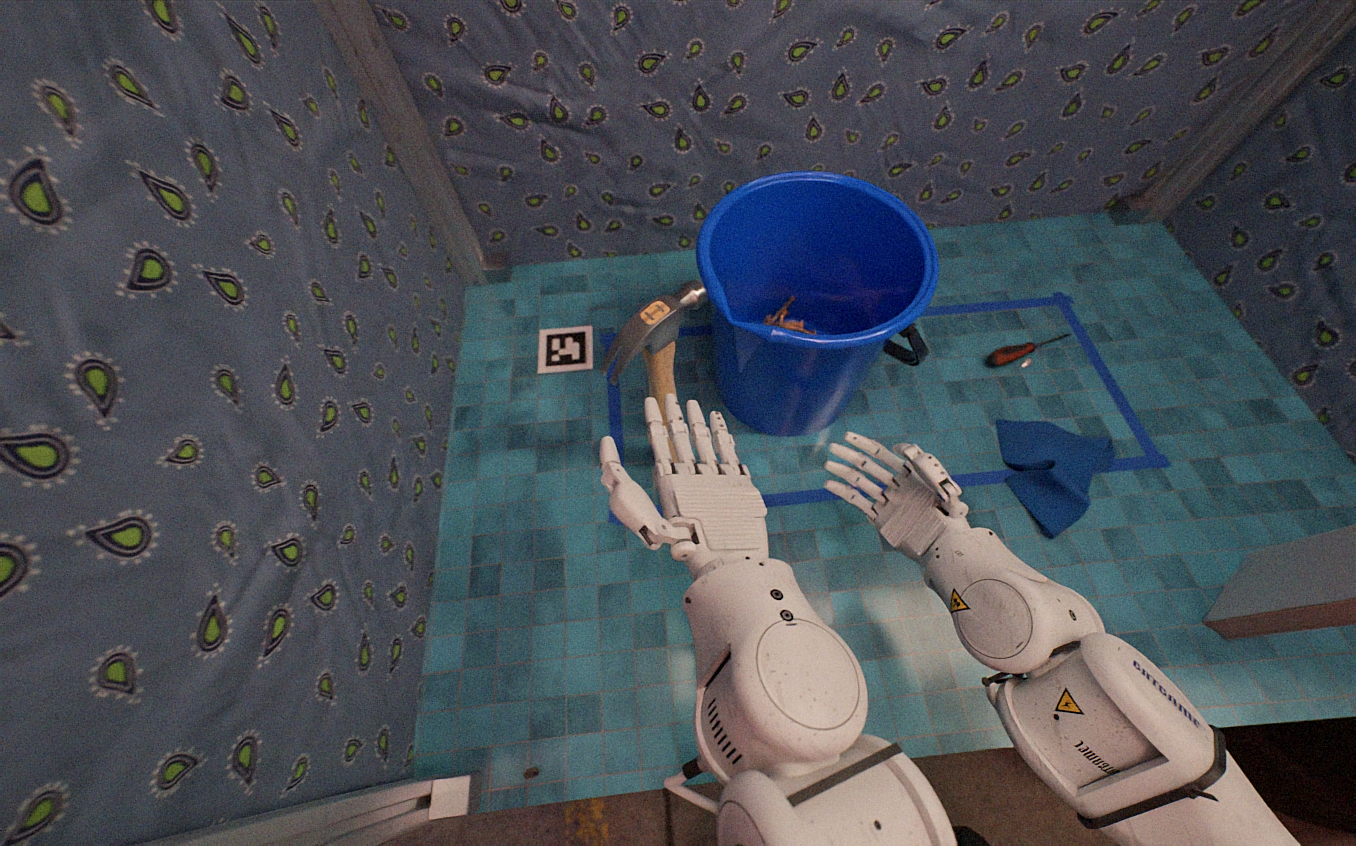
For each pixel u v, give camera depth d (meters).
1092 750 0.378
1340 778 0.955
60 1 0.328
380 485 0.608
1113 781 0.368
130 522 0.329
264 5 0.504
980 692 0.641
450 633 0.682
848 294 0.801
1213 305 0.910
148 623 0.335
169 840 0.309
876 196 0.670
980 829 1.182
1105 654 0.383
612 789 0.601
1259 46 0.782
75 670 0.296
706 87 0.738
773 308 0.883
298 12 0.554
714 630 0.336
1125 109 0.839
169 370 0.364
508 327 0.914
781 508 0.754
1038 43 0.737
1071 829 1.182
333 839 0.422
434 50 0.665
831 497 0.760
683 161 0.832
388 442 0.636
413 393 0.713
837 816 0.263
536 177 0.829
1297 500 0.749
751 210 0.703
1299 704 0.634
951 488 0.519
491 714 0.638
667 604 0.695
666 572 0.714
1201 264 0.942
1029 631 0.411
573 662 0.664
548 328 0.911
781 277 0.827
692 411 0.498
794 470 0.781
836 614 0.685
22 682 0.274
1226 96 0.843
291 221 0.503
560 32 0.662
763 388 0.698
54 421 0.297
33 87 0.307
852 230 0.725
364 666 0.545
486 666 0.663
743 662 0.295
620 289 0.950
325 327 0.537
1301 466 0.772
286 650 0.442
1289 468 0.771
